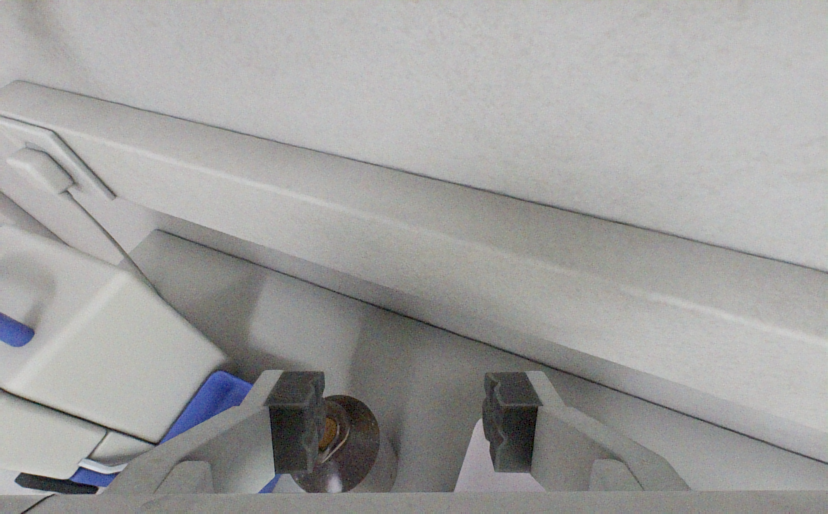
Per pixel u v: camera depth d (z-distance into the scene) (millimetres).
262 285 521
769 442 376
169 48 285
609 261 226
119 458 330
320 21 220
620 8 161
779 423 345
